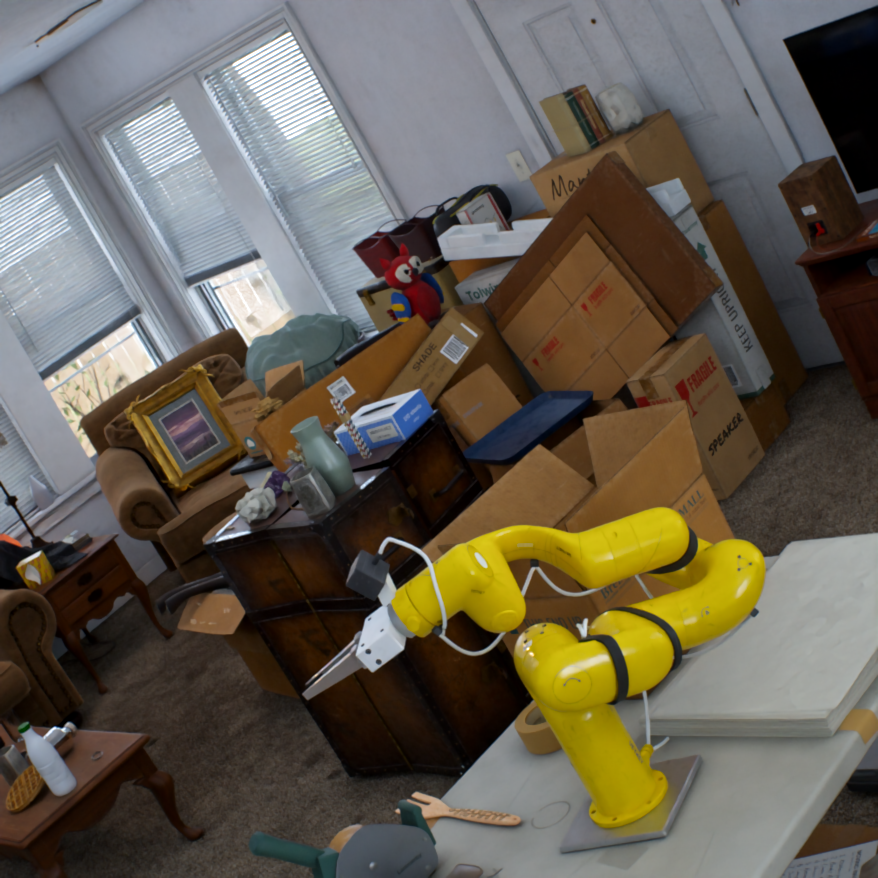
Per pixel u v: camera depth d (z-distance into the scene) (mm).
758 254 5732
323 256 7257
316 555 4190
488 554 2281
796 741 2275
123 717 6230
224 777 5197
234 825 4825
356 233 7045
